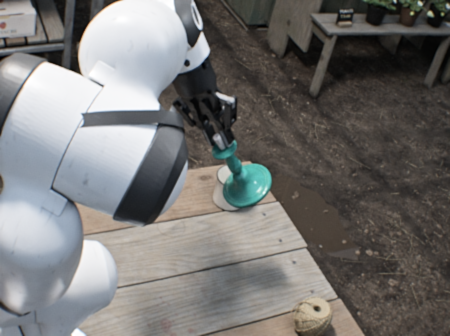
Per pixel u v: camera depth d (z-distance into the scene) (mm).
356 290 2497
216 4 4193
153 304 1260
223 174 1531
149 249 1371
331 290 1394
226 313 1284
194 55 1008
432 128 3588
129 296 1261
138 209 553
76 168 533
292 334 1278
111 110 541
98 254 820
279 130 3220
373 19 3404
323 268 2554
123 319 1214
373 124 3467
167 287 1302
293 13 3577
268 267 1408
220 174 1521
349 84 3748
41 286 593
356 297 2467
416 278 2617
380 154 3263
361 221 2825
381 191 3025
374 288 2525
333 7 4144
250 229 1488
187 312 1264
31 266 552
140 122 552
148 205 552
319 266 2548
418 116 3654
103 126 536
